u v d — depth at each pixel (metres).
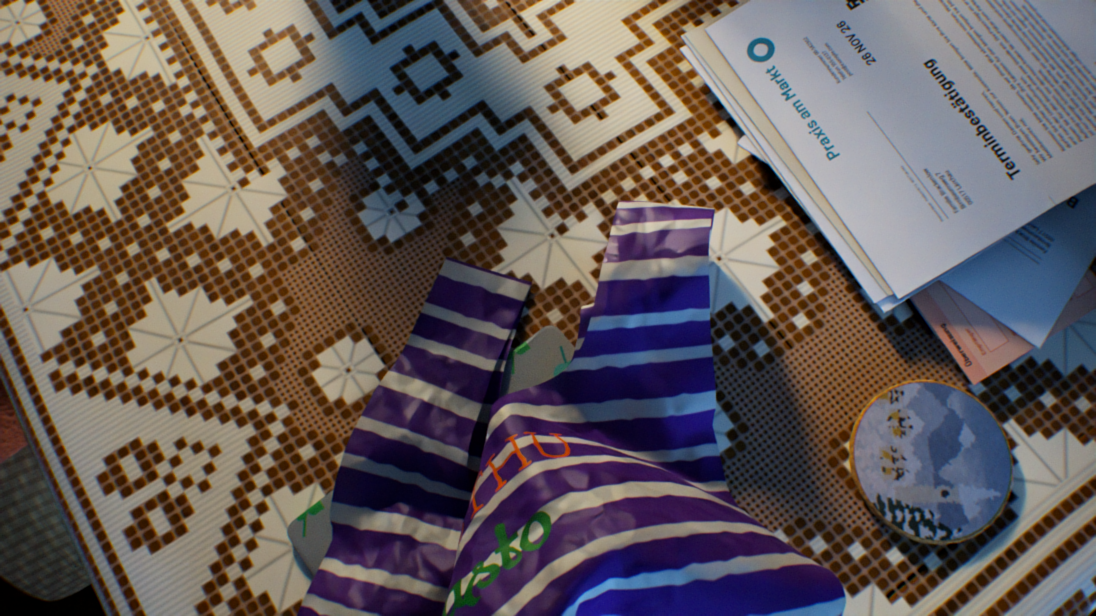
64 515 0.436
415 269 0.478
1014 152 0.453
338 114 0.515
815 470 0.434
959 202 0.453
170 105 0.522
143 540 0.432
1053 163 0.452
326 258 0.483
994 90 0.468
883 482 0.424
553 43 0.528
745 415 0.445
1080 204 0.469
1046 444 0.434
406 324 0.467
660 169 0.496
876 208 0.463
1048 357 0.449
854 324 0.460
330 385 0.457
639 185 0.493
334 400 0.454
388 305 0.472
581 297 0.471
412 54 0.529
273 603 0.419
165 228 0.493
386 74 0.523
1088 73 0.475
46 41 0.542
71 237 0.492
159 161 0.508
